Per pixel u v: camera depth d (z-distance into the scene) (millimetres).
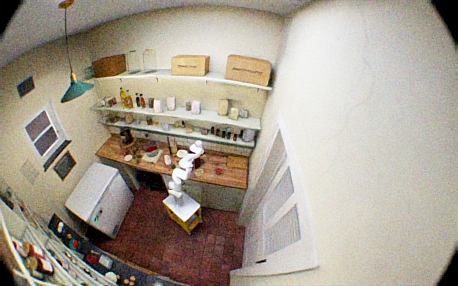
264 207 1543
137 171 2513
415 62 86
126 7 723
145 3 754
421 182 93
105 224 1554
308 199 484
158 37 1266
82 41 1095
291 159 694
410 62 99
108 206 1663
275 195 1312
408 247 74
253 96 1647
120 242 1753
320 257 314
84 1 281
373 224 184
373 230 177
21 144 539
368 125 255
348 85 331
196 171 2004
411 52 87
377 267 120
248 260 1598
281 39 1140
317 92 529
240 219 2181
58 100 1058
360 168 270
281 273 467
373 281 108
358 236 213
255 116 1817
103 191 1566
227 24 1152
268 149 1202
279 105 1089
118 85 1690
